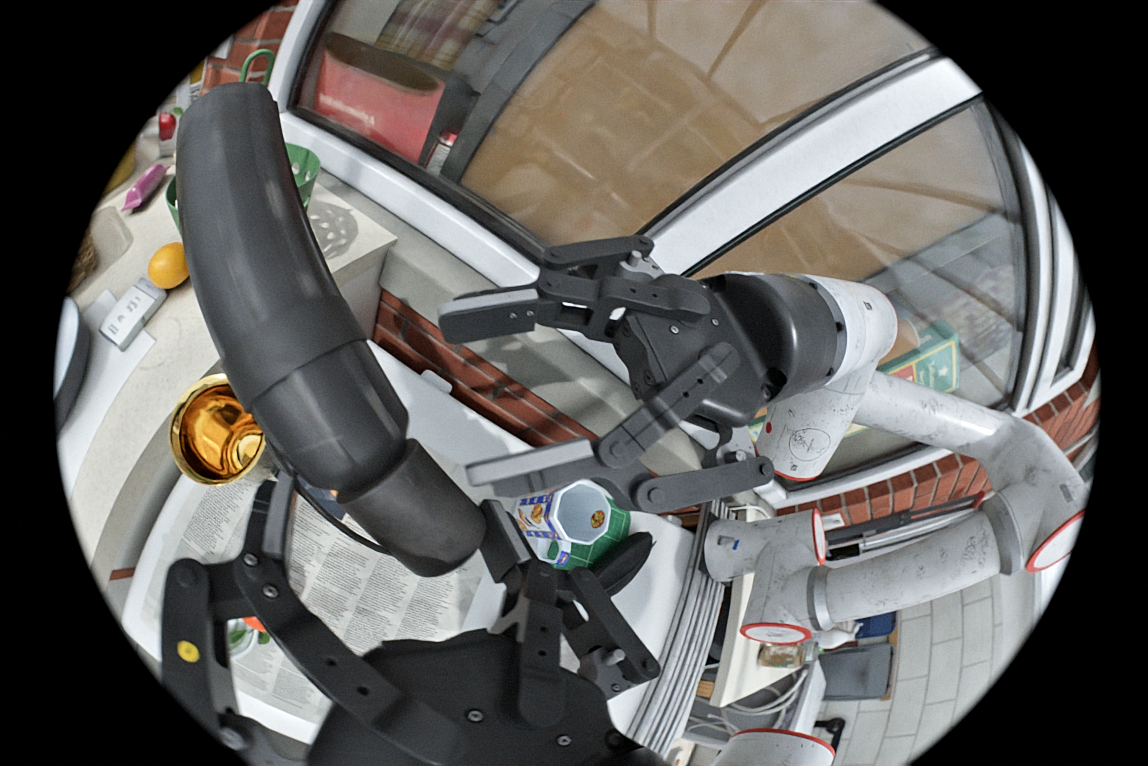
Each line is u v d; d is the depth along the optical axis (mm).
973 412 148
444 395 357
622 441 89
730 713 685
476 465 79
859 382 156
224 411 138
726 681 342
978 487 334
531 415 590
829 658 879
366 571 209
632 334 109
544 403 547
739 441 106
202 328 133
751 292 107
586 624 87
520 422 626
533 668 52
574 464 88
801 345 97
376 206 338
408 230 362
